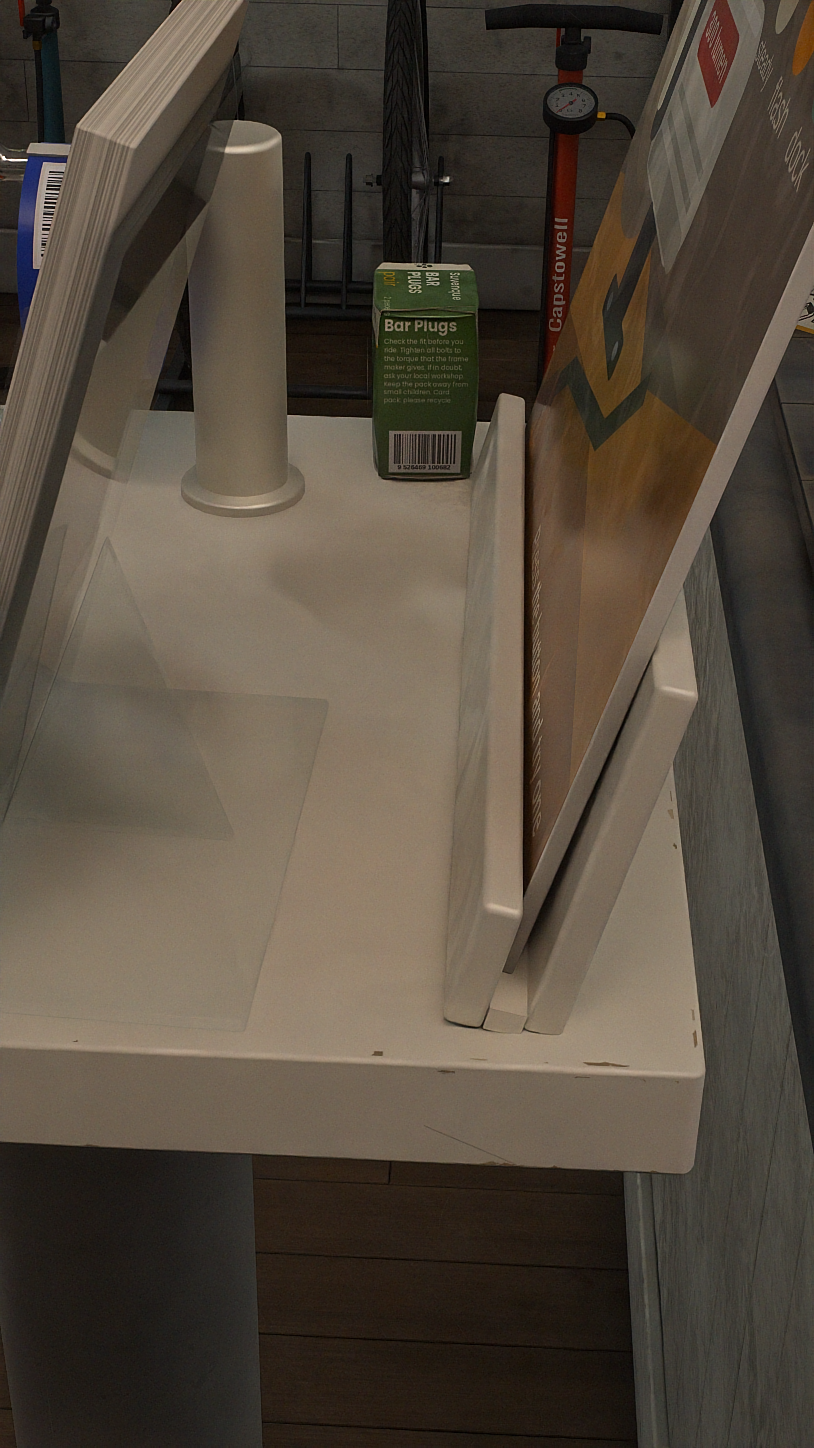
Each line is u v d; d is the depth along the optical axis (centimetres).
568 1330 170.5
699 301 36.0
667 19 341.4
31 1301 55.7
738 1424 113.8
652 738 33.2
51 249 29.7
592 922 35.3
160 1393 57.1
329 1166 186.2
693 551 32.5
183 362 337.4
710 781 139.7
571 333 50.3
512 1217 181.2
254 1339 60.3
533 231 362.3
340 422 59.4
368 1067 36.2
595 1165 37.2
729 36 40.5
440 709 46.1
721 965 129.2
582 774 34.9
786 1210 100.1
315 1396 164.4
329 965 38.3
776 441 112.0
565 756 36.3
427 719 45.7
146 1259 54.2
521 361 348.8
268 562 52.0
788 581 97.8
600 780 35.3
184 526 53.6
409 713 45.9
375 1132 37.0
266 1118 37.0
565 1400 164.4
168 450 57.6
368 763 44.2
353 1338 169.6
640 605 33.7
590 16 286.2
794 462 110.0
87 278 29.8
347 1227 179.9
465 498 55.3
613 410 41.4
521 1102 36.5
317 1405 163.6
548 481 47.2
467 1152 37.2
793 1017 75.1
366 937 39.1
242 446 53.5
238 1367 59.2
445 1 341.7
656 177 44.3
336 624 49.3
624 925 39.5
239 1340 58.7
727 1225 121.5
